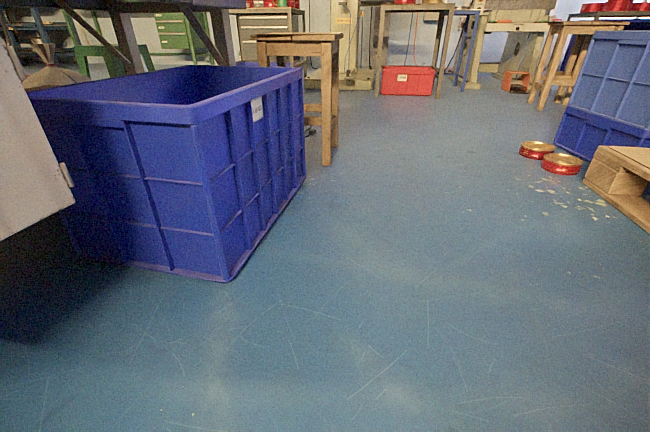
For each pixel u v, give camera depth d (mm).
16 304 661
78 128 599
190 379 519
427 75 2579
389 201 1050
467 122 1921
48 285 710
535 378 519
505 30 2685
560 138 1502
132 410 477
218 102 572
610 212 984
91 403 486
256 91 712
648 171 899
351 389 504
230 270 725
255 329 605
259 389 505
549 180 1191
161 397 494
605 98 1264
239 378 521
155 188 627
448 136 1675
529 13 2663
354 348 569
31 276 736
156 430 454
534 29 2651
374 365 540
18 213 440
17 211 439
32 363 545
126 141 587
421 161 1363
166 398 493
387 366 538
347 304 659
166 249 698
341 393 499
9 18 4806
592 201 1047
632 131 1141
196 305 658
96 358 553
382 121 1947
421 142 1589
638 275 734
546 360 547
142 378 521
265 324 615
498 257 793
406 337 589
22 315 636
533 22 2689
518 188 1132
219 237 640
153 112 524
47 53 1445
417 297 676
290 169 1051
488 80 3443
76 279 727
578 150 1399
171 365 541
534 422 462
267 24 4124
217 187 631
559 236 872
